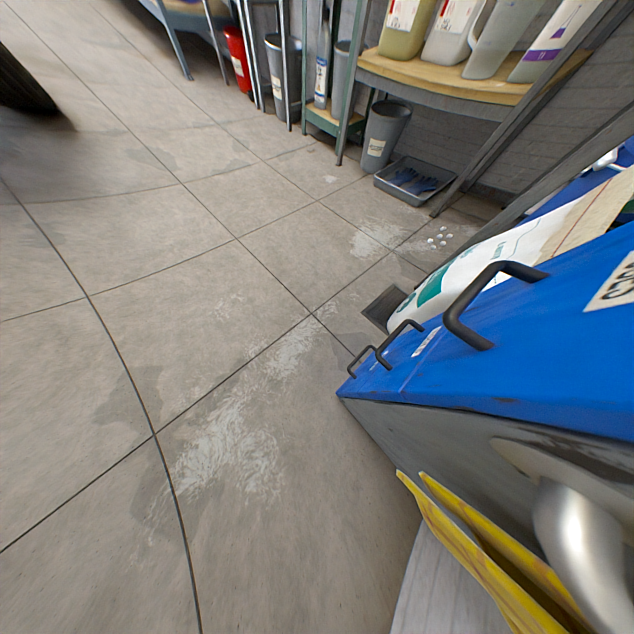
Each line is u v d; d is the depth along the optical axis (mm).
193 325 591
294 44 1350
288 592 358
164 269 702
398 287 713
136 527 387
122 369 517
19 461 434
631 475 79
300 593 358
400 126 997
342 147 1124
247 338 578
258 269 728
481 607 300
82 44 1561
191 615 350
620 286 108
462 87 731
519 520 156
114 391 491
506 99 689
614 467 80
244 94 1633
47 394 488
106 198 868
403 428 227
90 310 599
